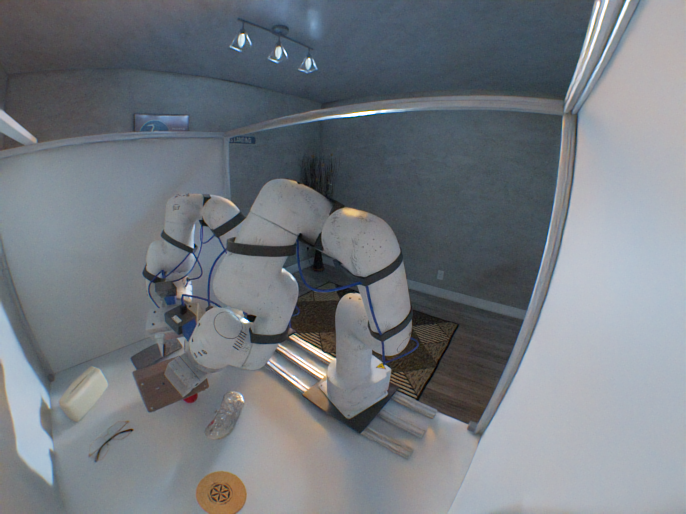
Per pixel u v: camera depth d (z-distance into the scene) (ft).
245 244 1.035
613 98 0.388
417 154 8.800
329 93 9.012
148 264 1.734
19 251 1.149
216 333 1.022
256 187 8.918
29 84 2.228
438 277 9.474
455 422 1.697
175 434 1.395
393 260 1.100
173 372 1.081
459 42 4.242
